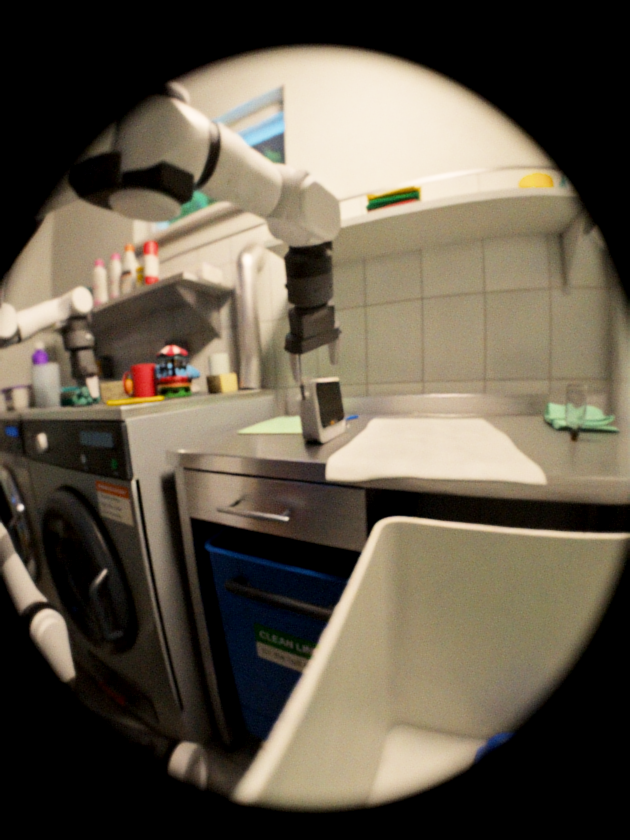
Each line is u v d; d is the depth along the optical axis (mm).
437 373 990
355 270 1054
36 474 899
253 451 623
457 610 367
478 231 815
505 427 718
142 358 1594
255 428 889
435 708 388
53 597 1033
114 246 1597
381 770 349
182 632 766
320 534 547
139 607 715
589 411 671
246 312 1143
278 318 1209
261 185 351
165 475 726
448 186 885
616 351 723
